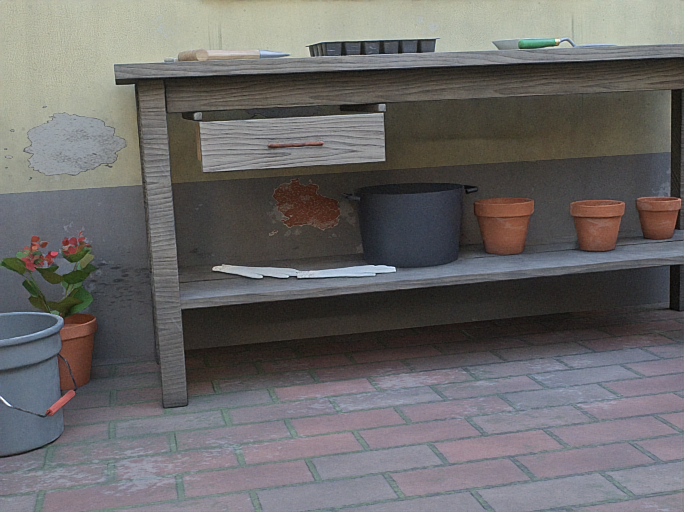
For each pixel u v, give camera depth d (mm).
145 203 2701
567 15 3046
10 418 2075
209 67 2229
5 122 2720
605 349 2726
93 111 2768
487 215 2743
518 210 2726
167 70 2209
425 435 2107
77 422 2299
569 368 2558
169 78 2296
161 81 2256
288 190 2927
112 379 2648
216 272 2695
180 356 2361
